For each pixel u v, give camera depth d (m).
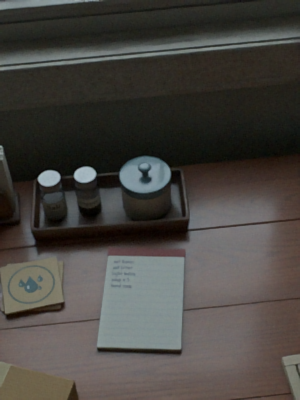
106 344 1.129
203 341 1.134
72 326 1.162
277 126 1.448
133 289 1.194
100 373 1.105
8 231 1.298
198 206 1.317
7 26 1.300
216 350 1.123
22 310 1.175
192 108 1.393
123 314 1.163
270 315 1.160
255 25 1.323
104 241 1.273
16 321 1.173
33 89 1.308
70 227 1.255
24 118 1.372
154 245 1.263
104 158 1.468
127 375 1.101
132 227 1.262
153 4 1.302
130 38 1.314
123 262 1.231
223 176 1.363
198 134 1.444
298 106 1.415
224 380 1.089
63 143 1.428
